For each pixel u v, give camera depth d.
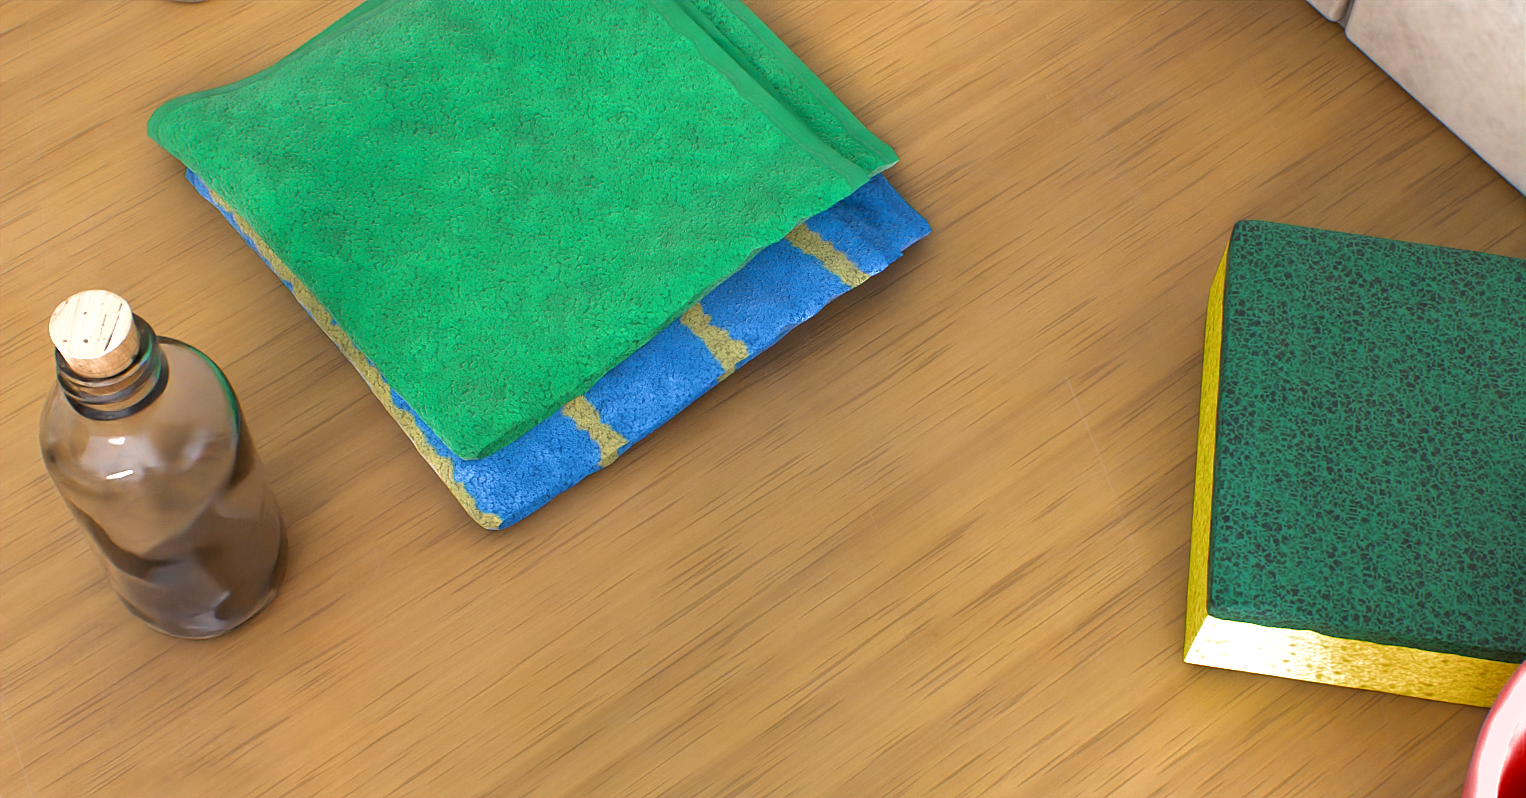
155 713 0.487
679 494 0.515
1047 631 0.498
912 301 0.543
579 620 0.499
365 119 0.549
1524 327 0.501
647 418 0.515
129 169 0.562
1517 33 0.525
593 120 0.549
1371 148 0.566
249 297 0.543
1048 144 0.567
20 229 0.553
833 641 0.496
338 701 0.489
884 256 0.533
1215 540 0.473
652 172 0.541
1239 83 0.577
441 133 0.547
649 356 0.524
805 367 0.533
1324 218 0.555
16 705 0.488
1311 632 0.470
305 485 0.516
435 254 0.528
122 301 0.421
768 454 0.521
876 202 0.552
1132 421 0.525
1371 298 0.504
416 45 0.562
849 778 0.480
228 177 0.537
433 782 0.479
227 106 0.553
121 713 0.487
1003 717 0.487
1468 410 0.490
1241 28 0.586
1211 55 0.582
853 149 0.550
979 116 0.571
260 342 0.536
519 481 0.506
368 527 0.511
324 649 0.495
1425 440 0.486
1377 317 0.501
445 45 0.561
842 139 0.553
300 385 0.530
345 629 0.498
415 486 0.516
